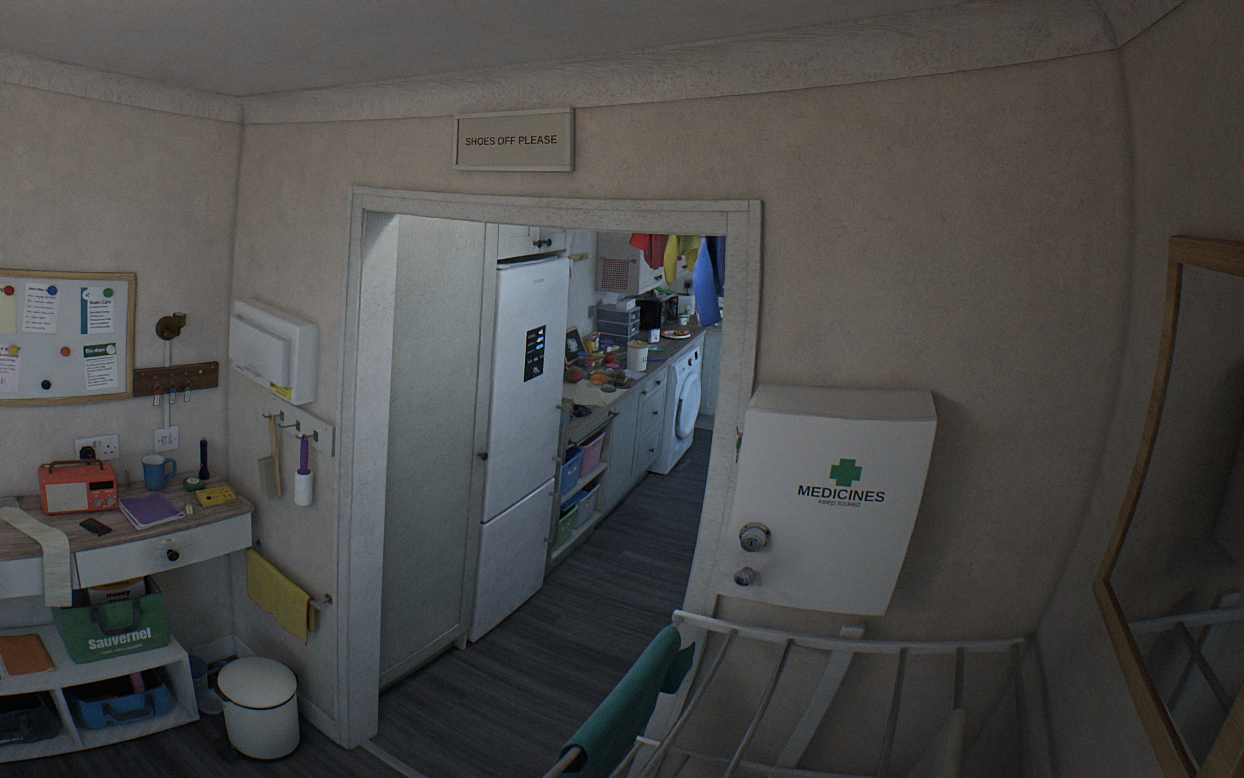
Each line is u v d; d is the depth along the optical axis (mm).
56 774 468
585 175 1063
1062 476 355
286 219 1659
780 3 686
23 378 1207
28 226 1332
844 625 449
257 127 1876
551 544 1963
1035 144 555
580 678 1321
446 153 1306
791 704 446
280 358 1391
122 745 713
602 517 2591
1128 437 266
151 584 1174
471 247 1892
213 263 1765
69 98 1486
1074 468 345
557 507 2008
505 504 1824
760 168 848
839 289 713
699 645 608
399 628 1336
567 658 1455
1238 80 188
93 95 1538
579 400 2602
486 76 1206
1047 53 559
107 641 922
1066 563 266
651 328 3983
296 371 1382
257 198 1789
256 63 1268
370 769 849
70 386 1304
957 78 661
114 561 1017
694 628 633
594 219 1016
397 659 1292
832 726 366
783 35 800
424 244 1720
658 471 3095
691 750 453
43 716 633
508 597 1755
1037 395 444
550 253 2462
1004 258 551
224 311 1760
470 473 1724
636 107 1026
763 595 516
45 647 845
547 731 1039
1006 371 495
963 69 651
